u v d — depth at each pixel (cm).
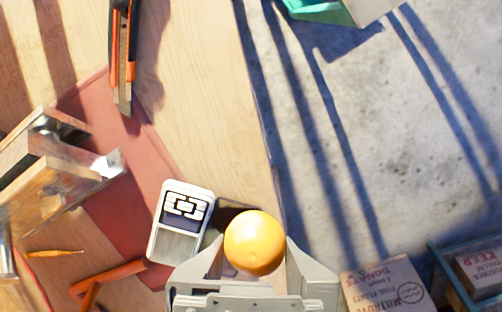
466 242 151.2
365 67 120.7
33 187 23.3
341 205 148.0
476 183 145.8
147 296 43.8
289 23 113.2
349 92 125.0
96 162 30.8
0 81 29.5
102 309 45.0
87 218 37.6
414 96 126.0
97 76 29.8
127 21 27.3
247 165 34.8
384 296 142.7
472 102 127.3
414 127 132.0
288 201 146.2
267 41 115.9
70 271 41.8
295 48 117.2
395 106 127.8
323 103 126.7
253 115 32.4
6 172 23.1
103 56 29.2
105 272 40.3
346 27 114.0
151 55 29.5
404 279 147.7
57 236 38.9
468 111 129.1
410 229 156.3
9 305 45.4
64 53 28.8
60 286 43.3
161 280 41.8
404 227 155.5
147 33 28.5
